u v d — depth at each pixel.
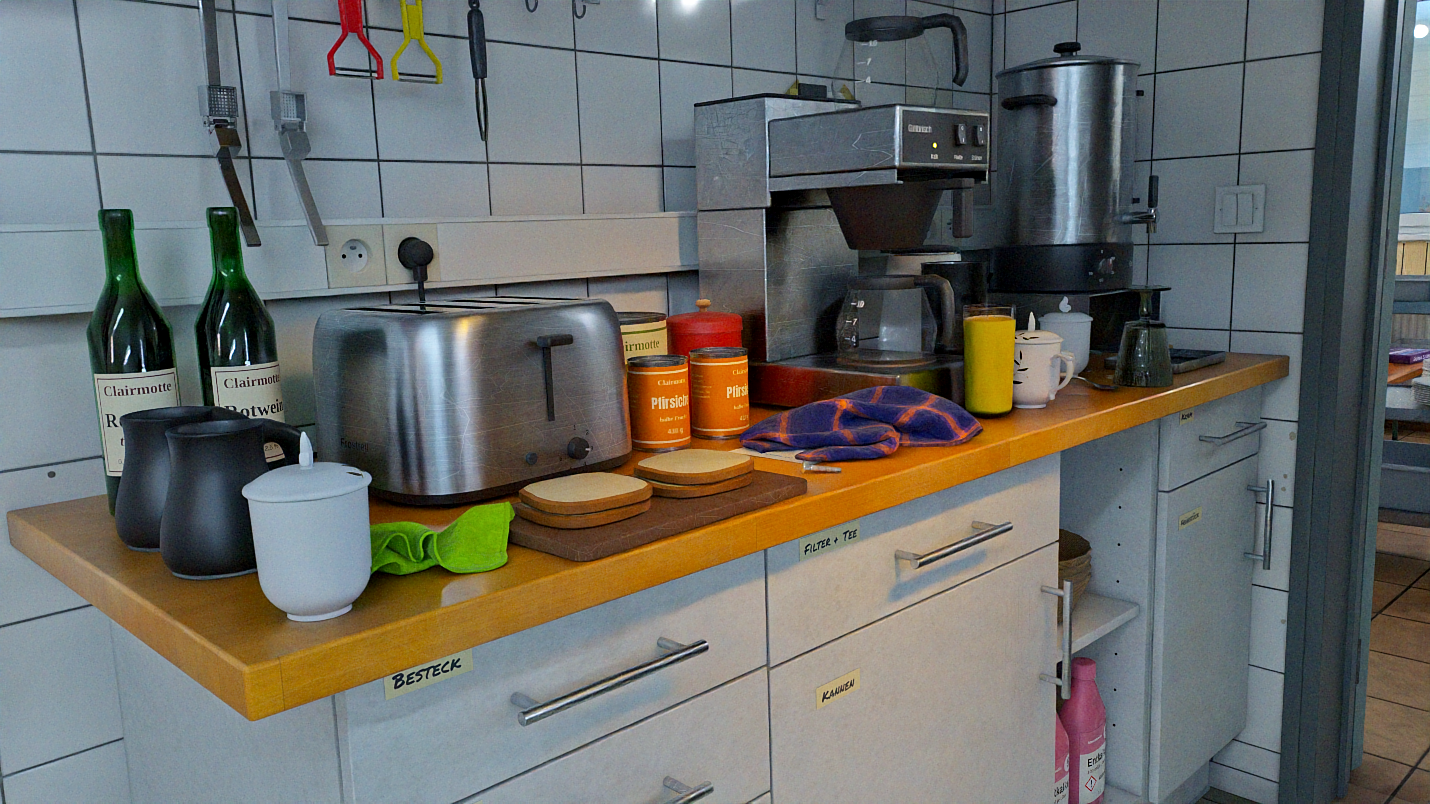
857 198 1.453
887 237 1.467
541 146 1.549
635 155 1.670
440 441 1.058
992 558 1.405
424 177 1.427
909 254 1.761
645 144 1.682
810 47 1.922
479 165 1.482
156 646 0.822
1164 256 2.117
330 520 0.752
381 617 0.777
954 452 1.257
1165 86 2.073
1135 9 2.093
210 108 1.180
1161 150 2.094
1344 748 2.134
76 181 1.151
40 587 1.164
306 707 0.840
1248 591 2.064
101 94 1.160
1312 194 1.911
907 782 1.316
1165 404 1.627
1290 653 2.045
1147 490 1.771
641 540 0.930
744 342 1.597
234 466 0.878
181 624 0.780
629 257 1.614
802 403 1.532
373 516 1.058
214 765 1.018
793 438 1.283
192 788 1.075
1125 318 2.083
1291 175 1.939
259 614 0.793
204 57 1.186
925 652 1.317
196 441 0.865
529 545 0.932
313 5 1.305
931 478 1.215
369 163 1.373
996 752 1.459
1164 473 1.768
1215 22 1.995
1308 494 1.983
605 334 1.190
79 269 1.115
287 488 0.743
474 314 1.075
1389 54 1.923
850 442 1.259
